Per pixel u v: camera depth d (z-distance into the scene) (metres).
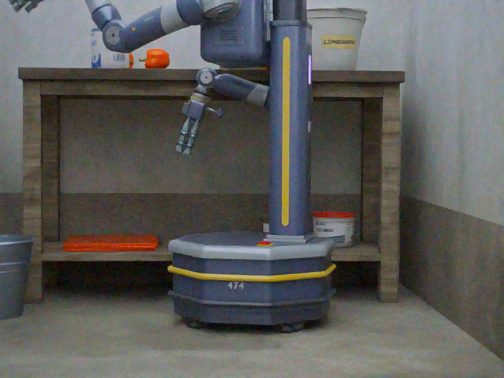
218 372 2.523
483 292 2.862
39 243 3.512
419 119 3.714
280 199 3.095
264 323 2.972
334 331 3.059
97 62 3.544
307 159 3.125
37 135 3.493
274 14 3.094
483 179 2.866
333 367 2.585
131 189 4.011
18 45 3.959
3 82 3.964
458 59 3.151
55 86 3.492
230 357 2.694
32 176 3.499
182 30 3.990
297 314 3.025
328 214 3.884
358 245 3.849
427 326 3.148
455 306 3.177
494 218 2.757
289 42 3.066
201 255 2.985
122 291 3.807
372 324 3.176
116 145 3.999
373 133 3.966
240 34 3.028
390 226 3.573
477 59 2.933
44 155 3.904
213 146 4.019
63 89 3.494
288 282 2.997
